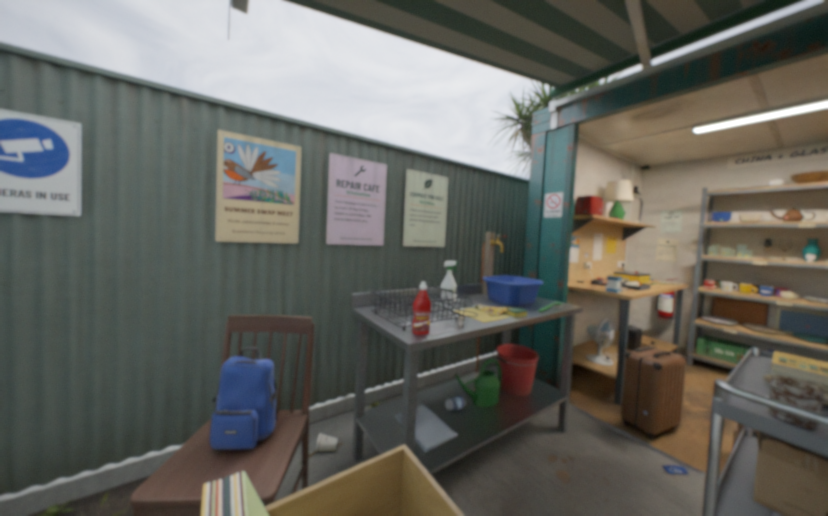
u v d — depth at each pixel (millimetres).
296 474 1476
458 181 2493
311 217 1816
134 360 1381
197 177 1474
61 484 1258
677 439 1890
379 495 695
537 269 2466
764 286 2773
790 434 670
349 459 1590
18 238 1153
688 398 2417
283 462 998
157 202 1394
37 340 1204
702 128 2372
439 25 1387
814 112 2117
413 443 1175
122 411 1360
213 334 1550
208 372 1555
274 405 1113
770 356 1162
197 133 1466
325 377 1914
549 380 2366
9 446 1178
